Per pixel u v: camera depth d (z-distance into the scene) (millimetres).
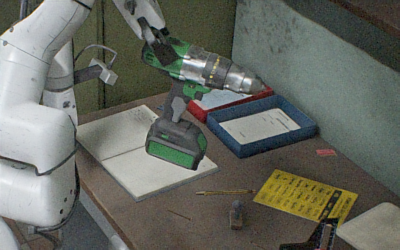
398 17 1424
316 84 1996
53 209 1098
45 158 1046
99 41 2070
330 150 1959
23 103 1065
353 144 1930
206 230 1730
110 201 1815
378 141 1844
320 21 1913
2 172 1129
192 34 2203
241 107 2086
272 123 2075
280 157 1958
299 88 2066
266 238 1707
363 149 1901
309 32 1963
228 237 1710
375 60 1777
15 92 1061
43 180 1067
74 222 2285
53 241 1150
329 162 1939
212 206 1799
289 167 1923
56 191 1084
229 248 1681
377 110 1817
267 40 2137
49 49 1082
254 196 1829
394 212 1774
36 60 1072
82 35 2151
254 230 1729
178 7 2127
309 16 1945
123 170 1896
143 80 2212
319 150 1959
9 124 1047
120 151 1958
